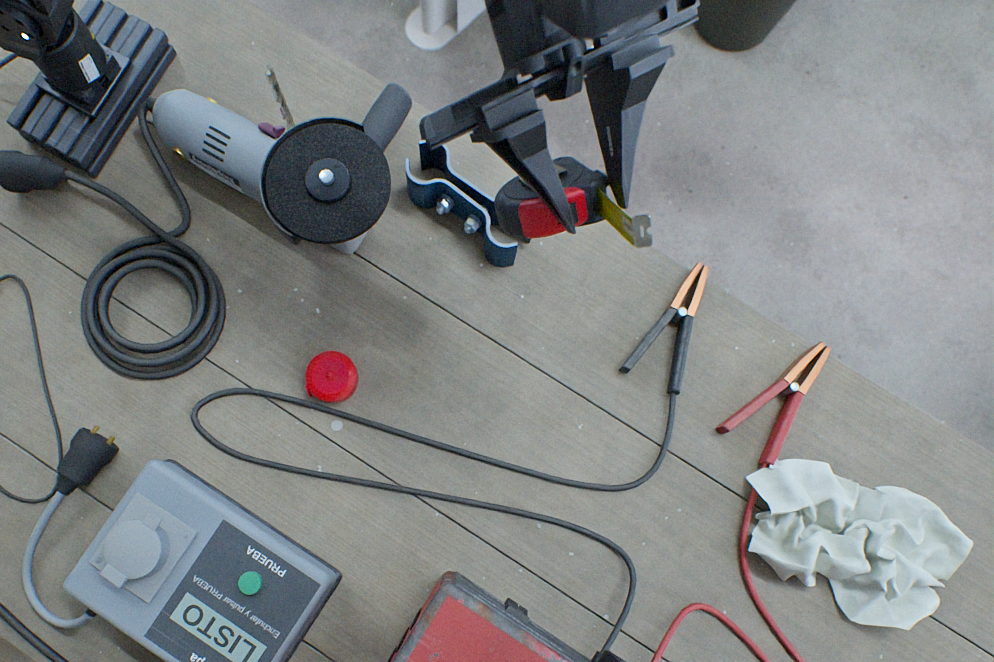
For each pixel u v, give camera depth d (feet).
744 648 1.931
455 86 5.321
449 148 2.112
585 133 5.275
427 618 1.429
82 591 1.748
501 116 1.085
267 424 2.007
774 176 5.234
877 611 1.913
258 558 1.757
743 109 5.300
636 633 1.935
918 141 5.269
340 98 2.131
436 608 1.430
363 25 5.383
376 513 1.975
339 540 1.966
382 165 1.834
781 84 5.326
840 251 5.162
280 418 2.009
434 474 1.989
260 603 1.743
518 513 1.958
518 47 1.070
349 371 1.975
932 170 5.241
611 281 2.060
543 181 1.190
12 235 2.076
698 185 5.224
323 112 2.126
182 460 1.994
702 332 2.042
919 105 5.305
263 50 2.151
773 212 5.199
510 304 2.051
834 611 1.943
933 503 1.912
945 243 5.170
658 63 1.086
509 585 1.951
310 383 1.973
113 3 2.170
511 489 1.984
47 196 2.092
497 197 1.384
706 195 5.214
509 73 1.114
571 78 1.093
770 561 1.884
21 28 1.659
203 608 1.740
